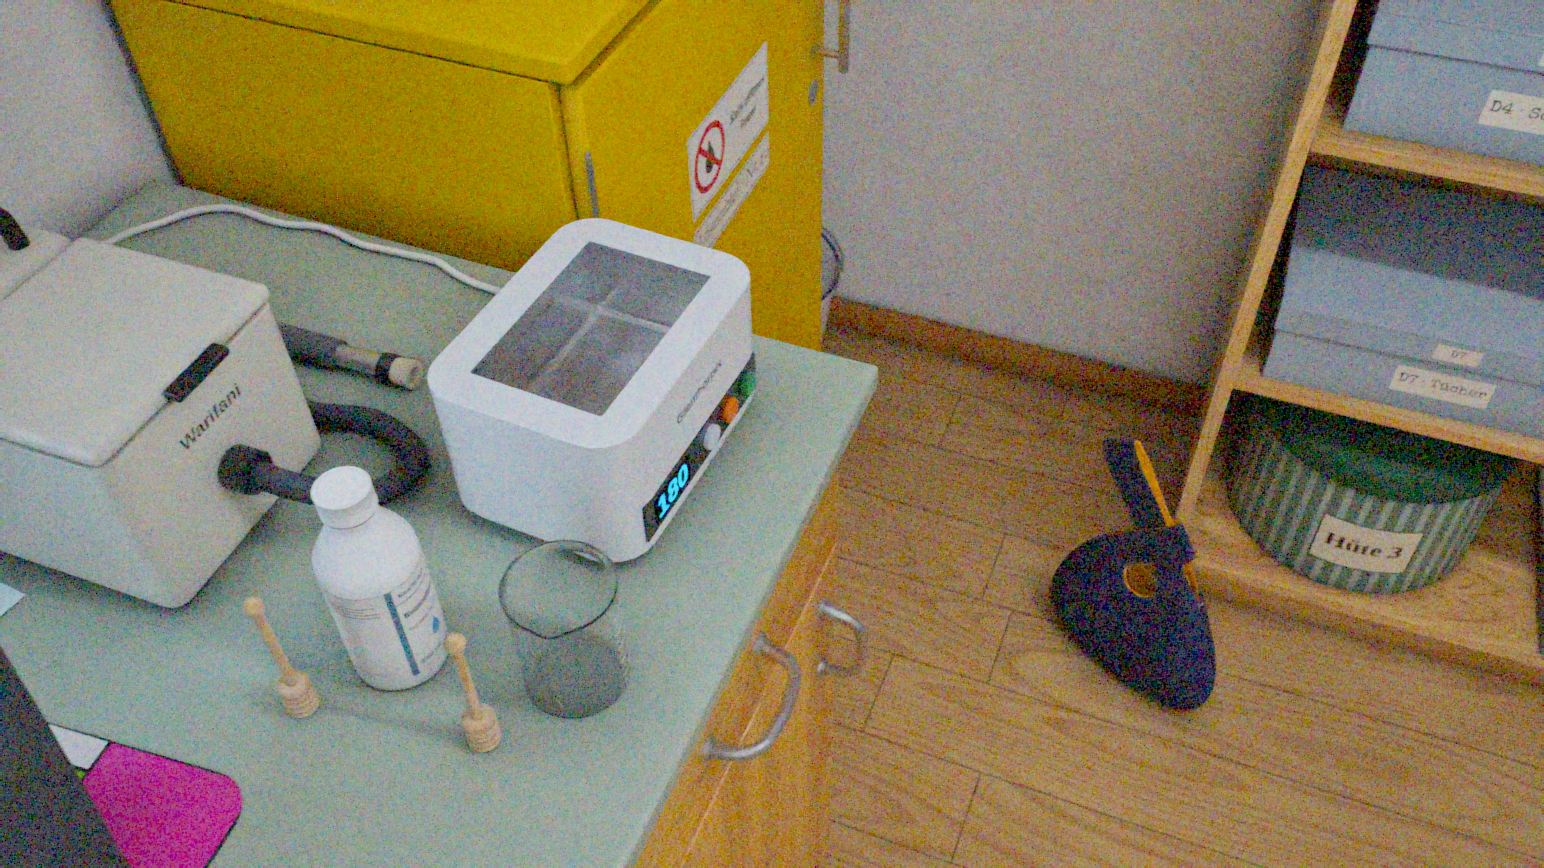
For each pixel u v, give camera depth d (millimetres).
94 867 664
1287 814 1763
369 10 1071
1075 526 2111
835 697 1895
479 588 914
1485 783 1792
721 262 957
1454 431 1620
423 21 1058
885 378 2351
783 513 958
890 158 2166
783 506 963
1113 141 1993
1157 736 1846
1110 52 1898
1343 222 1710
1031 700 1889
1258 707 1877
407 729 837
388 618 802
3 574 926
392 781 812
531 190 1123
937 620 1987
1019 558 2067
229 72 1163
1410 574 1861
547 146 1082
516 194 1133
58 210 1186
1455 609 1873
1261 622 1979
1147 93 1920
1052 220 2130
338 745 829
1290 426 1791
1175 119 1931
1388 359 1605
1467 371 1578
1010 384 2338
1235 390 2184
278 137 1198
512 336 917
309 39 1100
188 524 872
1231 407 2157
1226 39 1822
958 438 2248
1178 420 2273
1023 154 2067
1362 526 1802
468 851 779
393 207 1204
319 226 1190
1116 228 2095
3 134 1113
